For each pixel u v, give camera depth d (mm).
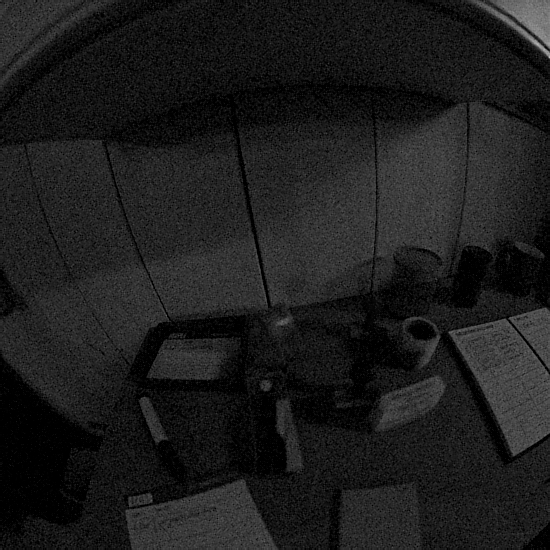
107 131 195
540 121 196
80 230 282
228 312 399
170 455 177
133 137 227
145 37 63
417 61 120
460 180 296
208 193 288
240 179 283
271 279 371
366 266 375
